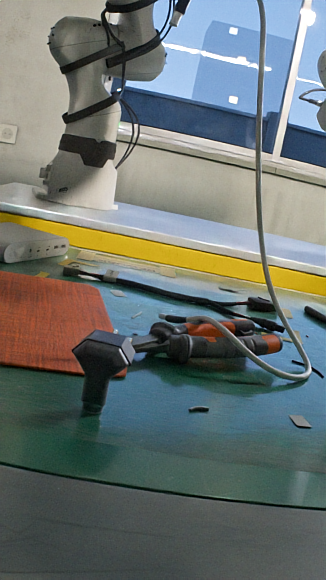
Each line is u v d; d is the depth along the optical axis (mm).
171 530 267
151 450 341
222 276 958
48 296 612
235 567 247
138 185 2597
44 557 227
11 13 2374
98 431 350
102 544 245
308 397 485
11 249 724
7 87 2452
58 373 425
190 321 577
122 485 298
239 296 833
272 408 446
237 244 1084
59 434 335
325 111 910
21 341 464
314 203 2670
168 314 656
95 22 1071
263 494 315
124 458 325
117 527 260
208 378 483
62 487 283
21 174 2548
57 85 2468
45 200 1139
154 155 2571
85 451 323
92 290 678
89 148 1122
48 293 624
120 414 381
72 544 240
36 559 224
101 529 256
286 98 2584
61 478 291
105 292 692
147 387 437
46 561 225
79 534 249
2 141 2498
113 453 328
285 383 509
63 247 852
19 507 257
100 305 622
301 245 1341
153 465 324
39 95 2472
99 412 373
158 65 1144
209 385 468
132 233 1003
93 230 1002
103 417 371
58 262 799
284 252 1125
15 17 2380
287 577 245
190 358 524
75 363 445
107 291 699
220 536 269
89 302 624
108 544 246
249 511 297
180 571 237
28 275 681
